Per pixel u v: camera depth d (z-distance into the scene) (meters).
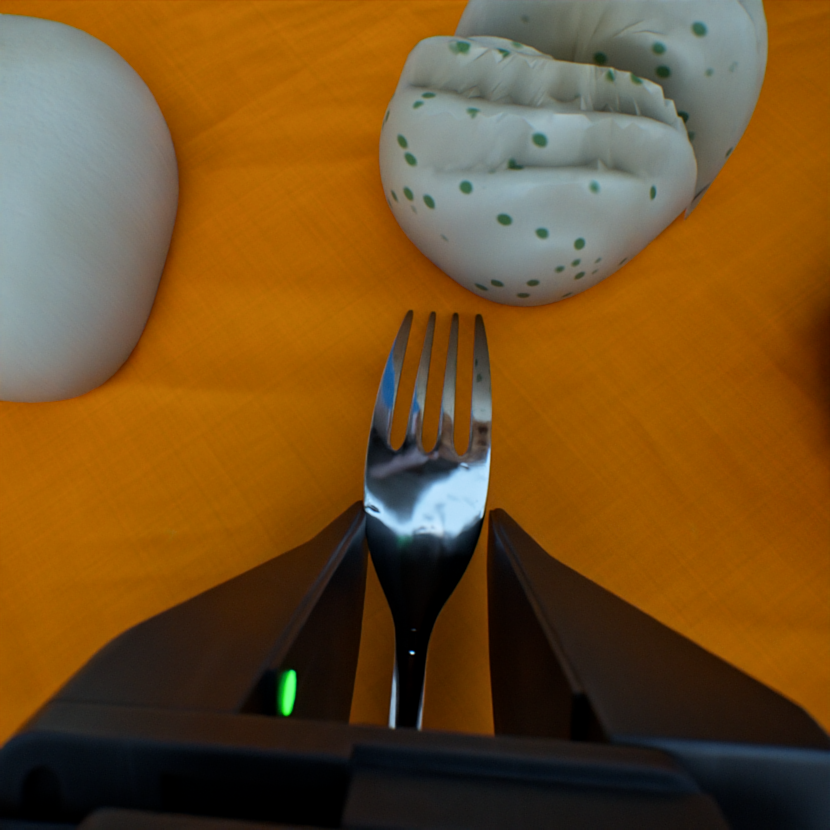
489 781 0.061
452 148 0.138
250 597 0.094
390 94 0.191
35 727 0.064
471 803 0.058
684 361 0.161
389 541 0.134
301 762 0.061
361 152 0.186
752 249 0.168
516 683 0.105
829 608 0.142
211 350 0.172
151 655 0.078
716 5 0.135
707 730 0.066
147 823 0.053
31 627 0.155
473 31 0.156
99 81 0.146
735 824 0.065
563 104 0.134
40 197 0.134
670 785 0.060
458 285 0.172
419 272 0.174
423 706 0.135
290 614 0.089
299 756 0.061
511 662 0.109
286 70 0.197
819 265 0.165
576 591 0.099
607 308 0.167
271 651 0.079
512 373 0.164
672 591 0.146
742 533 0.148
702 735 0.065
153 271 0.168
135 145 0.154
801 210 0.170
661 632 0.087
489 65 0.135
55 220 0.136
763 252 0.167
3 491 0.166
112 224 0.148
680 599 0.145
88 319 0.146
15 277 0.132
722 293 0.165
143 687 0.071
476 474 0.135
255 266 0.179
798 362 0.159
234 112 0.194
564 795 0.059
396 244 0.177
